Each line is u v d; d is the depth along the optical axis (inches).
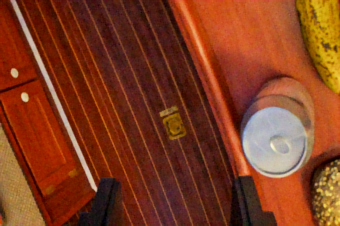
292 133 10.58
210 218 50.47
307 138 10.34
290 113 10.25
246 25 13.79
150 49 45.93
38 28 53.95
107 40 48.71
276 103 10.60
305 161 10.88
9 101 49.75
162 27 43.86
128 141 53.19
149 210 55.75
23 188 47.12
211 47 14.79
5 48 51.17
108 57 49.67
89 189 59.66
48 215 50.63
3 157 46.27
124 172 55.64
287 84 12.15
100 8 47.31
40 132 53.31
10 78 50.67
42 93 54.96
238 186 4.87
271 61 13.79
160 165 51.79
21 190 47.03
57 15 51.29
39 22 53.42
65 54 53.23
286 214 15.85
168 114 48.15
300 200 15.22
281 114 10.57
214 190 48.56
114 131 53.84
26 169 49.31
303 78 13.29
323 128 13.53
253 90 14.70
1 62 50.32
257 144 11.38
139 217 57.29
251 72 14.45
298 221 15.62
